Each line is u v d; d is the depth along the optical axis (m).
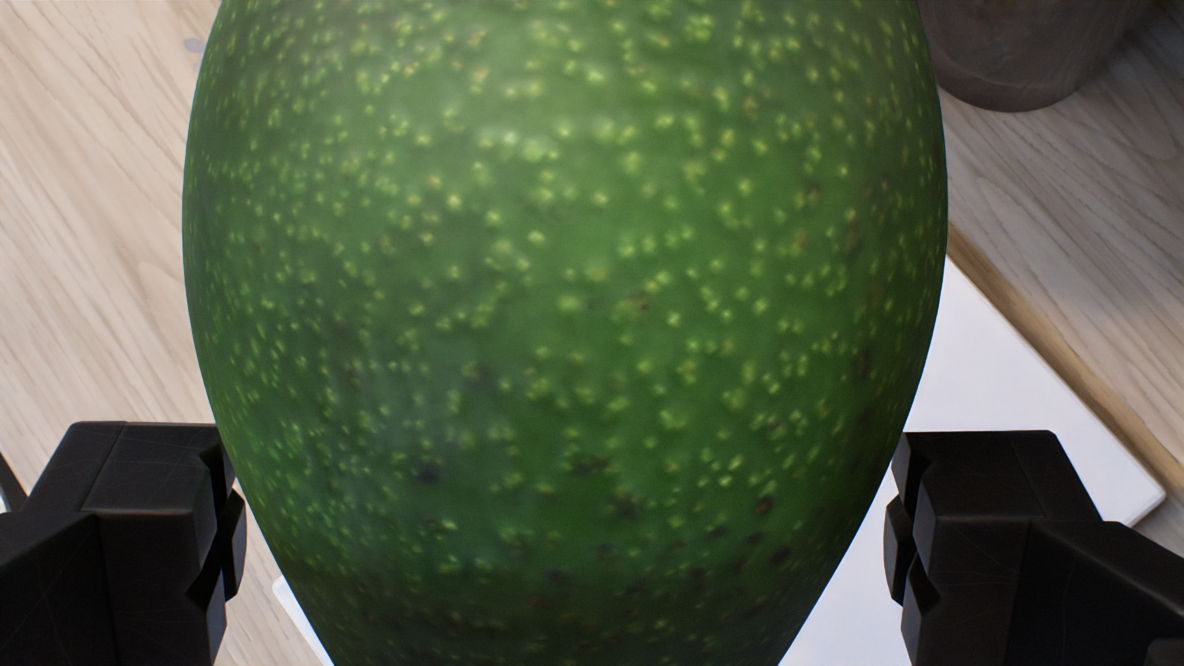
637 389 0.107
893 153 0.114
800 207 0.108
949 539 0.132
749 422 0.111
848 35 0.111
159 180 0.494
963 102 0.488
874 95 0.112
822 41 0.109
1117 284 0.467
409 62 0.106
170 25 0.511
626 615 0.118
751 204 0.106
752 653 0.130
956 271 0.452
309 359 0.112
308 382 0.113
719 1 0.106
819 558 0.126
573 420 0.107
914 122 0.117
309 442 0.115
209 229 0.119
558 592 0.116
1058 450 0.141
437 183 0.105
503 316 0.105
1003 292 0.468
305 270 0.110
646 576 0.116
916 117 0.117
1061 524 0.130
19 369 0.476
